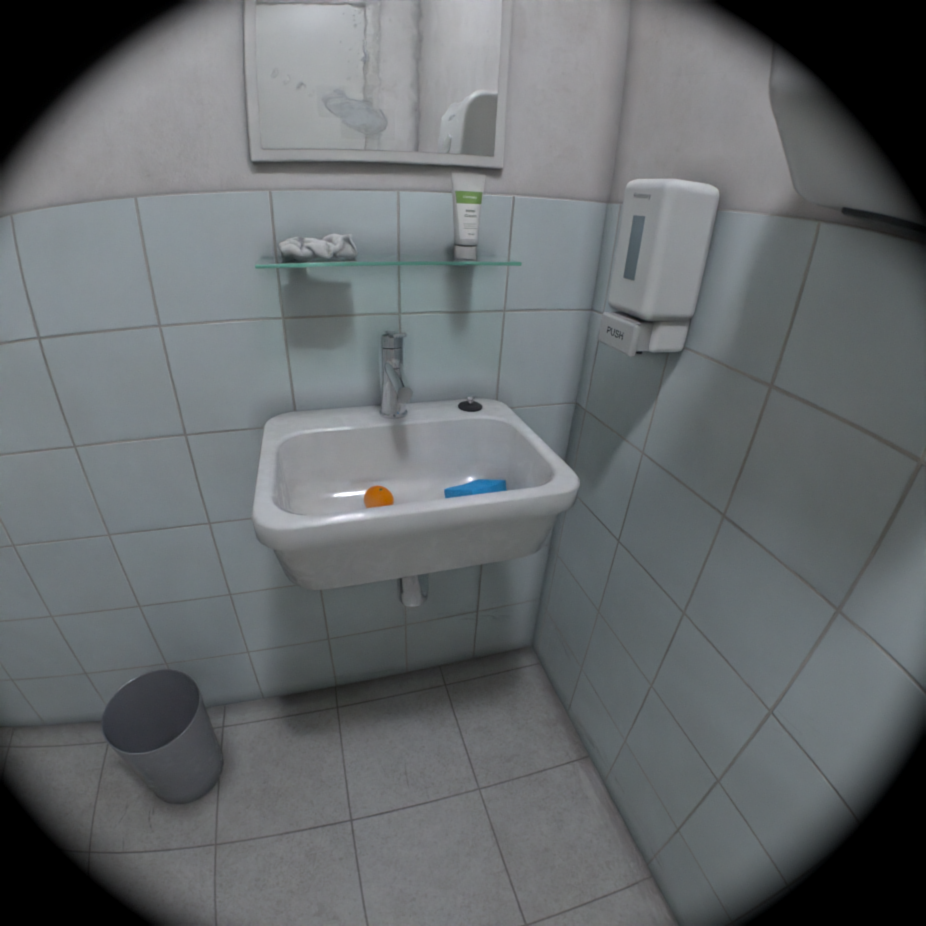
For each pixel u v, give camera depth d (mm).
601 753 1064
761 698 610
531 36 663
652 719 864
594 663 1065
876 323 421
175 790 932
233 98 610
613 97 740
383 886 864
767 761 599
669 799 821
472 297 850
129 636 1017
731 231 580
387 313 824
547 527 699
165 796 943
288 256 652
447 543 658
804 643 541
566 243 845
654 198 585
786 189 498
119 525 880
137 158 612
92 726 1110
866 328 432
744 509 623
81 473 809
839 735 489
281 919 791
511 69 683
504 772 1089
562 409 1026
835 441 485
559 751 1137
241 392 823
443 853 927
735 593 650
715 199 578
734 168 563
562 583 1183
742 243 567
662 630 819
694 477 710
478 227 720
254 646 1130
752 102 509
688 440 714
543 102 720
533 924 806
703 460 688
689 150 629
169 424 814
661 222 584
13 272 623
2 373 687
